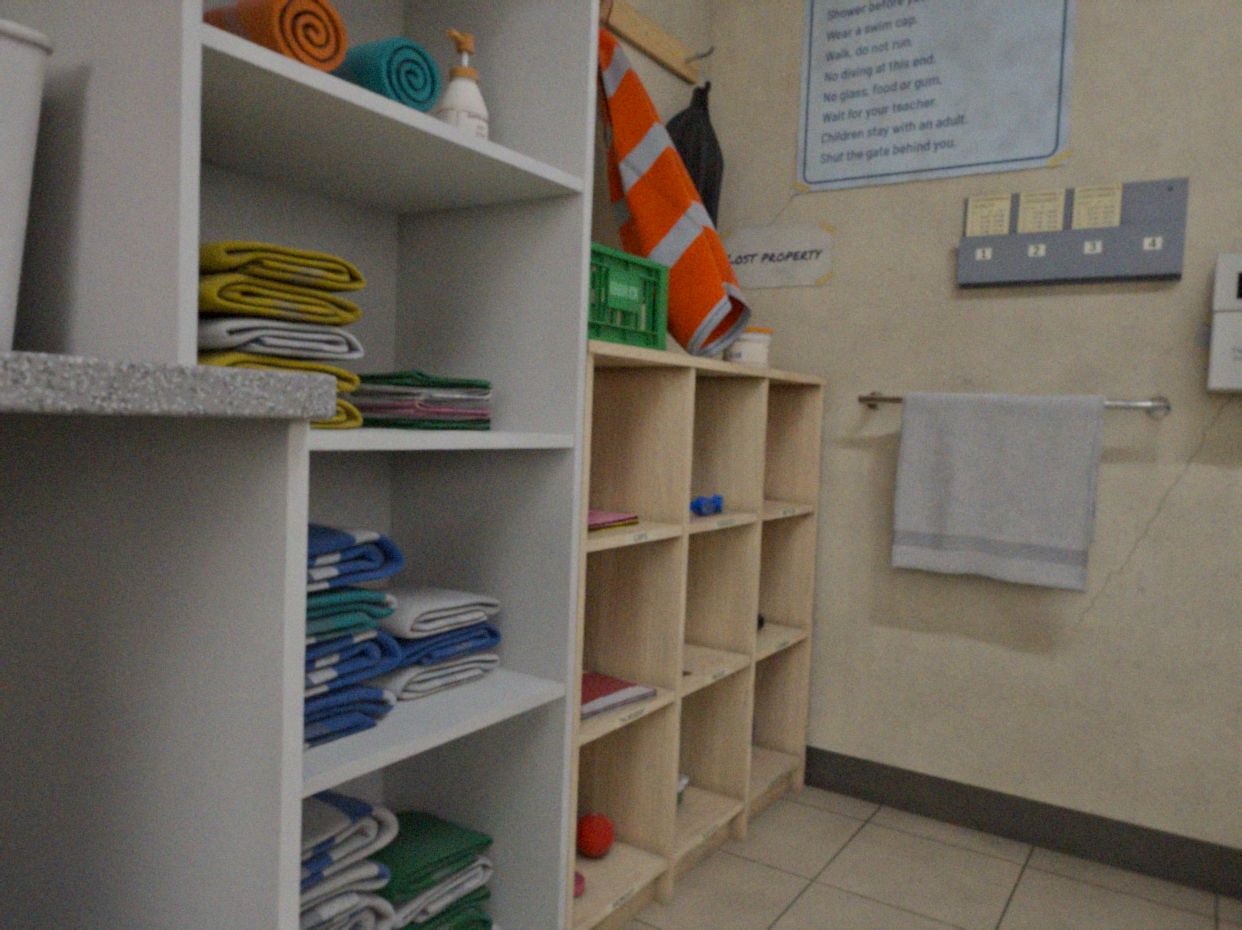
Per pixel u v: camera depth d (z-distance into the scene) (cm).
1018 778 199.3
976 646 203.4
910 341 209.9
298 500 66.5
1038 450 186.9
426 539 147.6
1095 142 188.5
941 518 197.4
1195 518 180.4
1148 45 183.0
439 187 129.6
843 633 220.1
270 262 98.3
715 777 197.3
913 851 193.0
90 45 87.1
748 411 191.2
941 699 207.8
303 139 108.7
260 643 67.8
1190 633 181.2
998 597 200.7
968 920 166.7
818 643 223.6
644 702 157.7
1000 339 199.3
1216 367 168.6
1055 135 192.2
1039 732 196.7
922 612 209.8
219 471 70.1
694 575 199.1
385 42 101.9
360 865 112.8
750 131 230.5
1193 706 181.2
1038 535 187.3
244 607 68.8
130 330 84.3
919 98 207.3
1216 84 177.0
